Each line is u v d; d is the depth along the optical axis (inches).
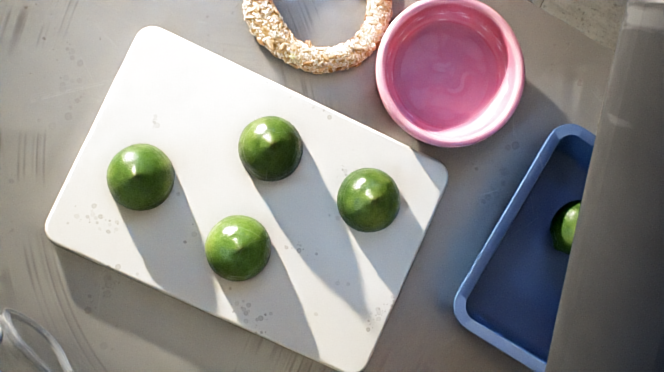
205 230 26.19
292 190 26.57
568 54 28.45
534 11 28.37
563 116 28.33
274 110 26.62
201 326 26.58
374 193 25.70
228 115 26.44
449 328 27.53
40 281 26.06
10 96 26.20
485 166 27.93
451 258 27.65
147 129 26.12
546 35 28.39
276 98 26.64
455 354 27.52
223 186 26.32
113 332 26.25
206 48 27.00
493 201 27.90
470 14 27.35
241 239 25.26
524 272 27.76
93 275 26.26
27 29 26.36
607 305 9.68
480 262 25.94
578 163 28.05
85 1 26.61
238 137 26.44
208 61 26.44
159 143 26.14
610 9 66.12
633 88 9.44
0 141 26.11
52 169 26.26
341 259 26.66
